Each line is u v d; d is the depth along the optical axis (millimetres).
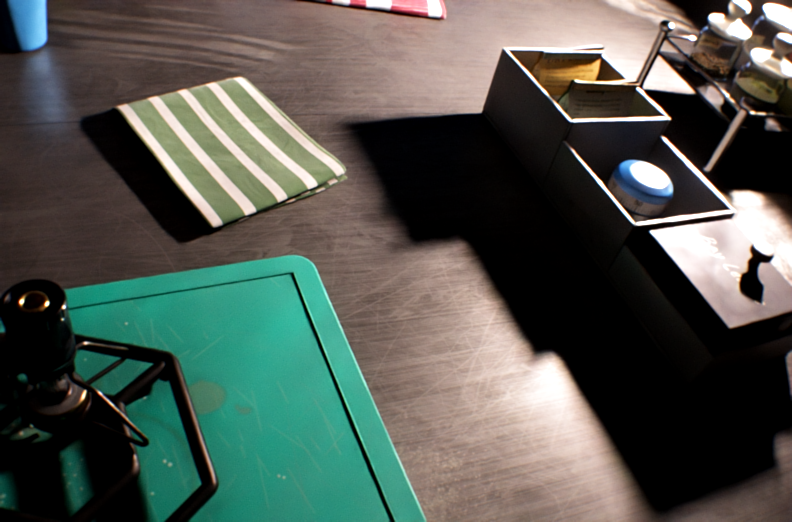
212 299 481
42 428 346
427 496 415
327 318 491
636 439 478
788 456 493
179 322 460
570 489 438
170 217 546
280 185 582
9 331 300
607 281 600
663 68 989
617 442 473
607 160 685
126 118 609
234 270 506
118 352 409
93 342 374
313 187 594
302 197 593
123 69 692
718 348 514
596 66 726
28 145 574
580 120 627
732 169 805
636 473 457
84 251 500
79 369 415
